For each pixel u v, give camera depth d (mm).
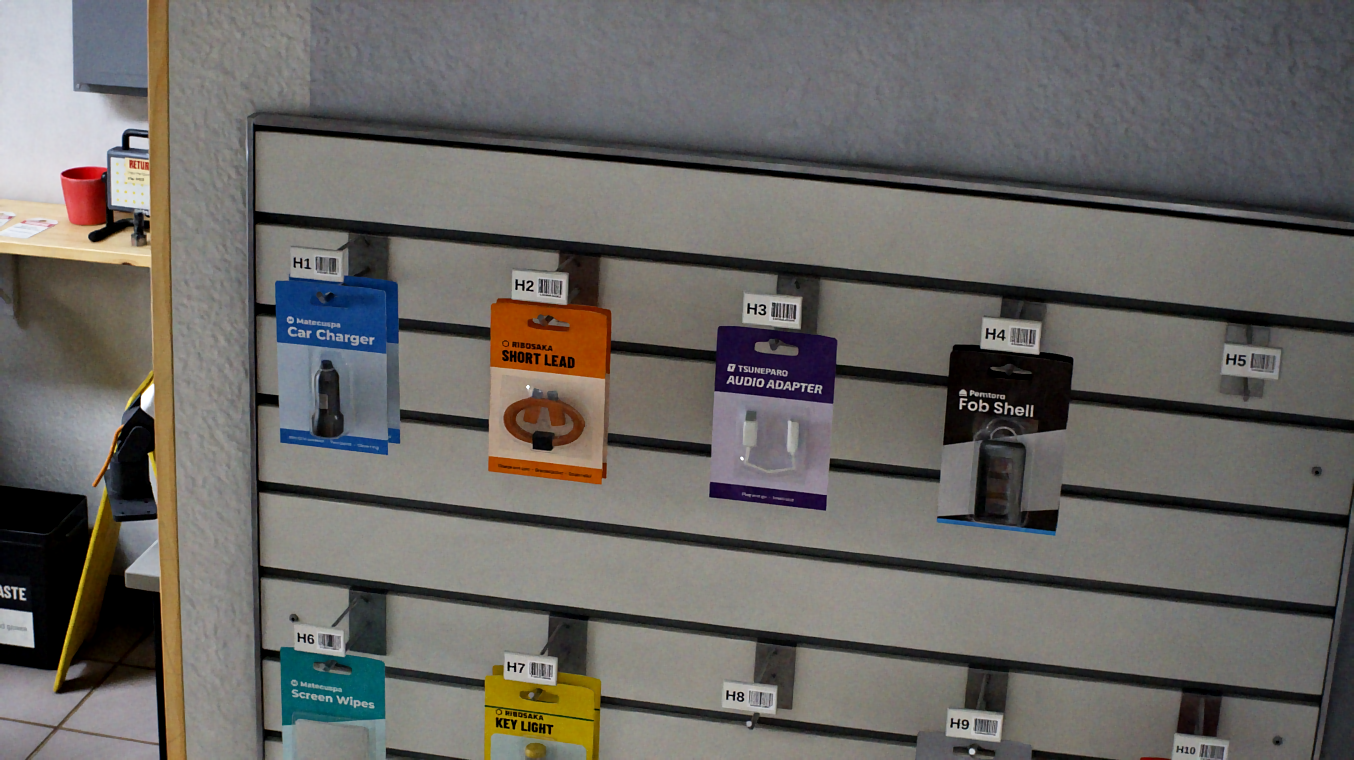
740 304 1967
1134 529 1959
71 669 5122
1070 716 2020
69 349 5175
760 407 1893
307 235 2023
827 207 1928
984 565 1994
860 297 1946
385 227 2018
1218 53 1847
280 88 2008
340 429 1959
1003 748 1941
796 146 1937
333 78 1996
